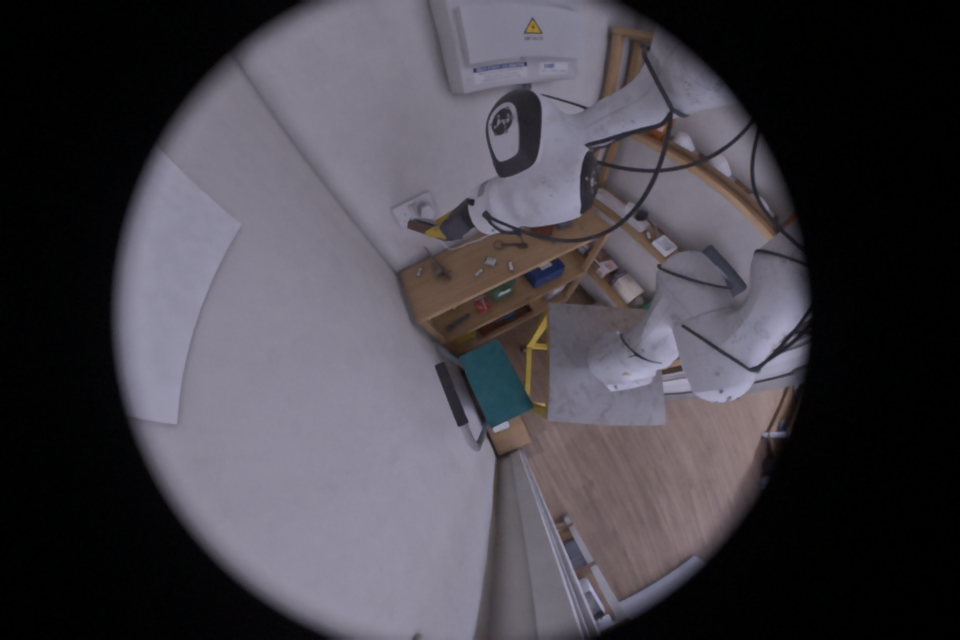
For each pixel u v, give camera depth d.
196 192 0.083
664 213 0.561
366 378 0.273
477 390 0.663
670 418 0.844
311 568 0.061
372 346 0.338
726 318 0.139
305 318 0.203
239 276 0.129
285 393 0.136
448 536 0.218
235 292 0.121
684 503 0.567
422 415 0.395
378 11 0.140
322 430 0.155
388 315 0.493
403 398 0.354
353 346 0.280
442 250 0.822
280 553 0.054
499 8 0.142
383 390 0.302
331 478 0.132
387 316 0.483
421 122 0.389
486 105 0.397
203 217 0.093
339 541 0.095
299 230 0.250
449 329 0.968
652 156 0.480
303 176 0.309
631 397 0.430
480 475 0.538
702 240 0.452
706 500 0.503
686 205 0.456
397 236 0.667
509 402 0.623
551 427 1.028
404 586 0.102
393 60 0.244
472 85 0.291
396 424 0.285
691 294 0.188
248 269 0.141
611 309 0.549
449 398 0.363
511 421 1.029
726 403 0.722
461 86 0.294
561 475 0.893
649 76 0.081
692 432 0.752
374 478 0.179
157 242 0.051
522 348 1.220
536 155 0.168
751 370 0.100
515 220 0.242
